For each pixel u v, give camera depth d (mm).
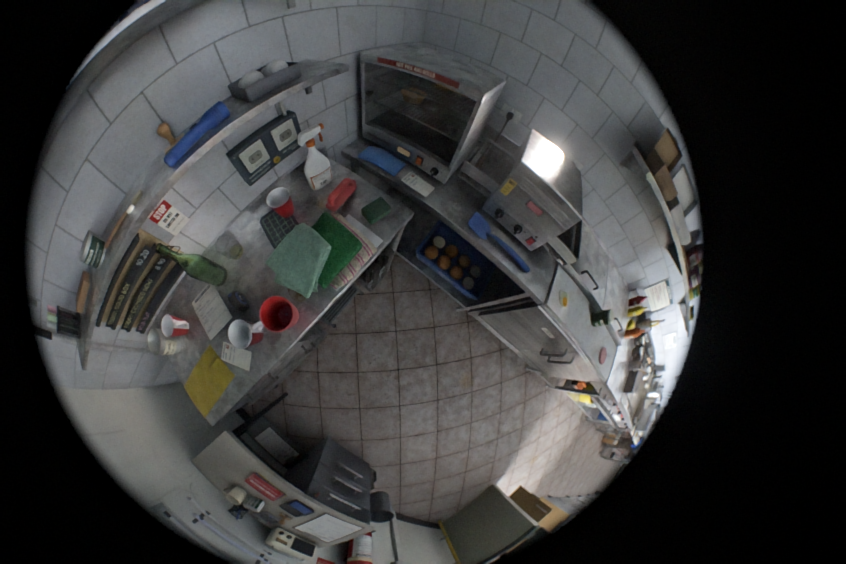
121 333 345
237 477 384
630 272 469
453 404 1164
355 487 570
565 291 587
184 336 553
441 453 992
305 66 379
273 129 500
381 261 1131
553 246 557
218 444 454
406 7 400
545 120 553
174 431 457
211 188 501
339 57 488
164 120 245
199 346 544
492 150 681
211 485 310
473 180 704
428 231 1470
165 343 455
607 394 365
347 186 729
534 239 588
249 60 306
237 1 130
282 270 642
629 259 459
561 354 591
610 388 330
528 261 644
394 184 792
